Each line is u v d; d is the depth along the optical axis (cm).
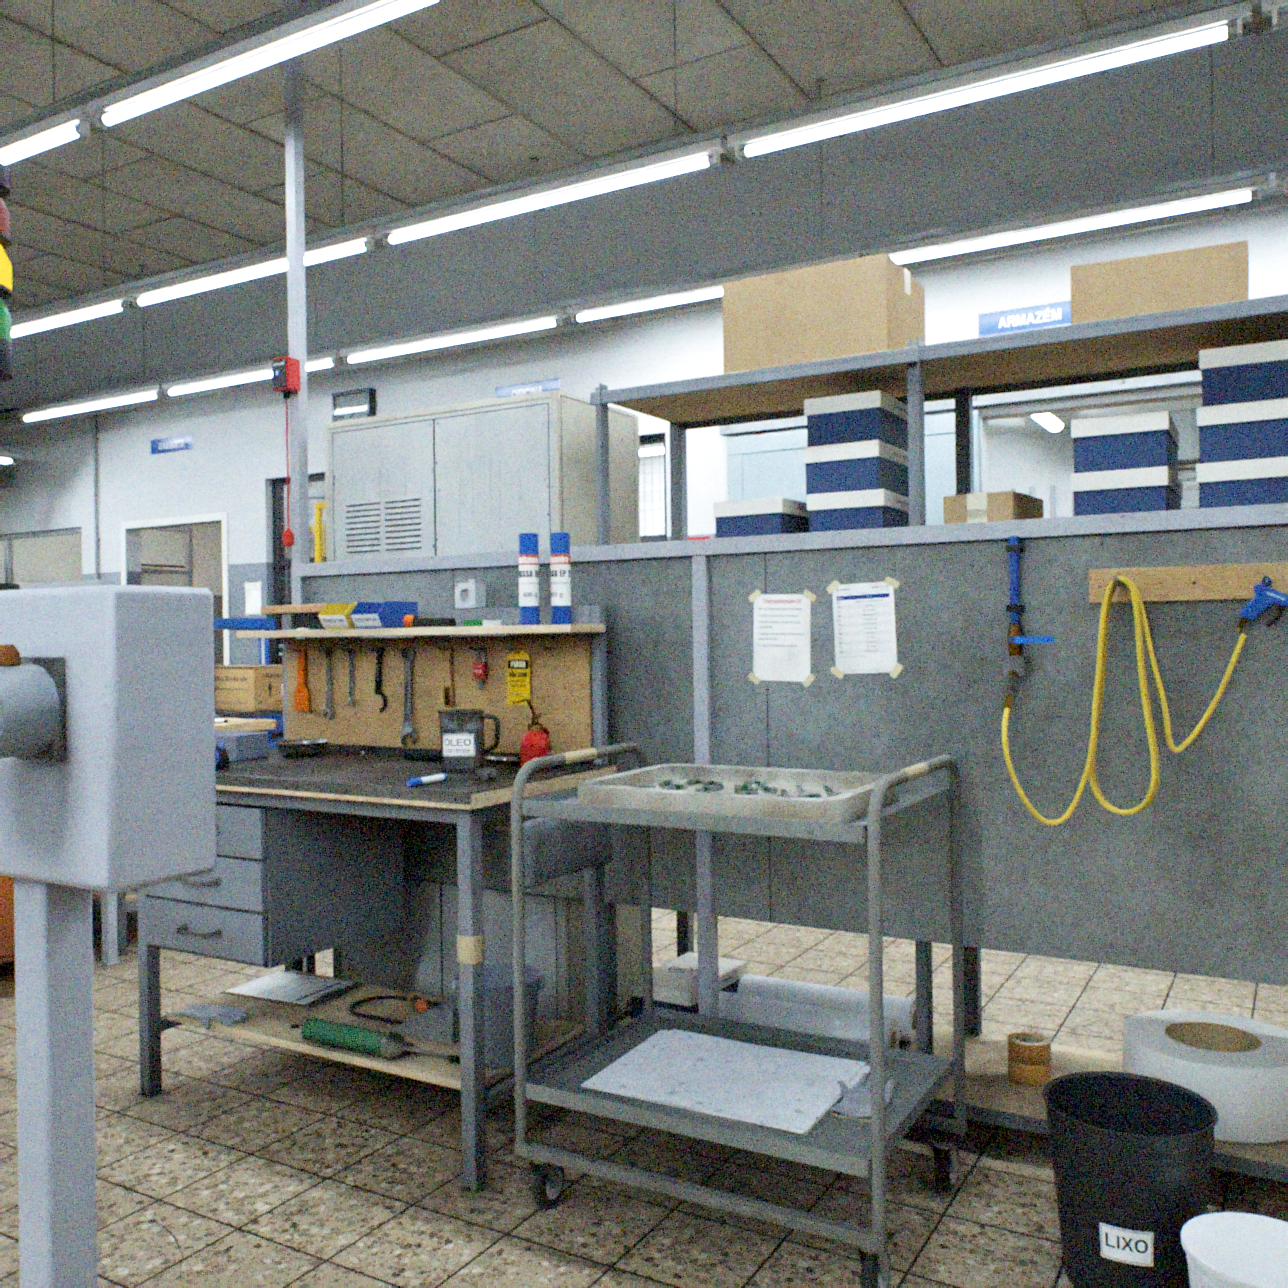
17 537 920.4
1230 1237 189.4
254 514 776.6
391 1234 233.3
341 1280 216.8
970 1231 231.2
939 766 233.2
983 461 533.1
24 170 590.2
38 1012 106.2
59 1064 106.8
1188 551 234.3
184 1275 219.3
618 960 344.1
